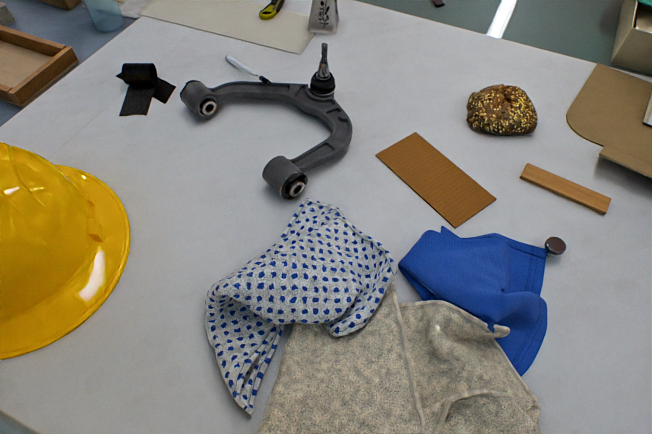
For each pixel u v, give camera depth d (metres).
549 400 0.498
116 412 0.485
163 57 0.840
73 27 0.934
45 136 0.719
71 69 0.856
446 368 0.500
